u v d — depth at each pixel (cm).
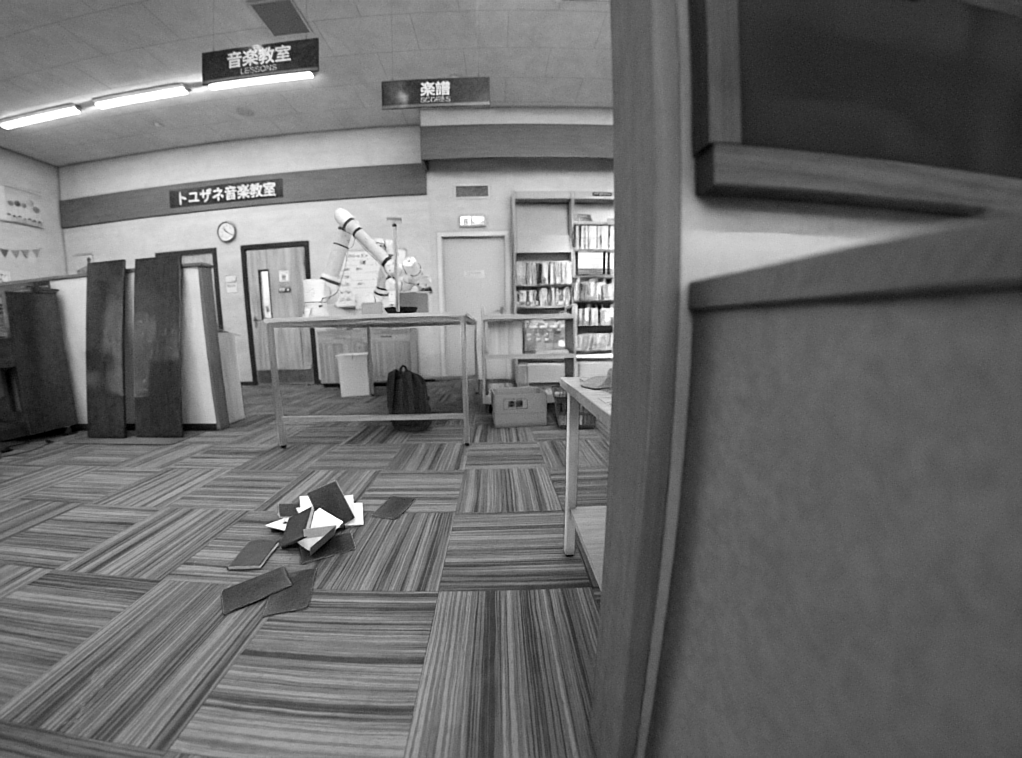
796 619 21.8
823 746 18.6
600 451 208.1
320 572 103.6
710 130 29.9
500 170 466.8
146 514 133.5
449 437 242.2
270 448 220.7
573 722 60.1
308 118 422.5
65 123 359.4
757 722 24.6
